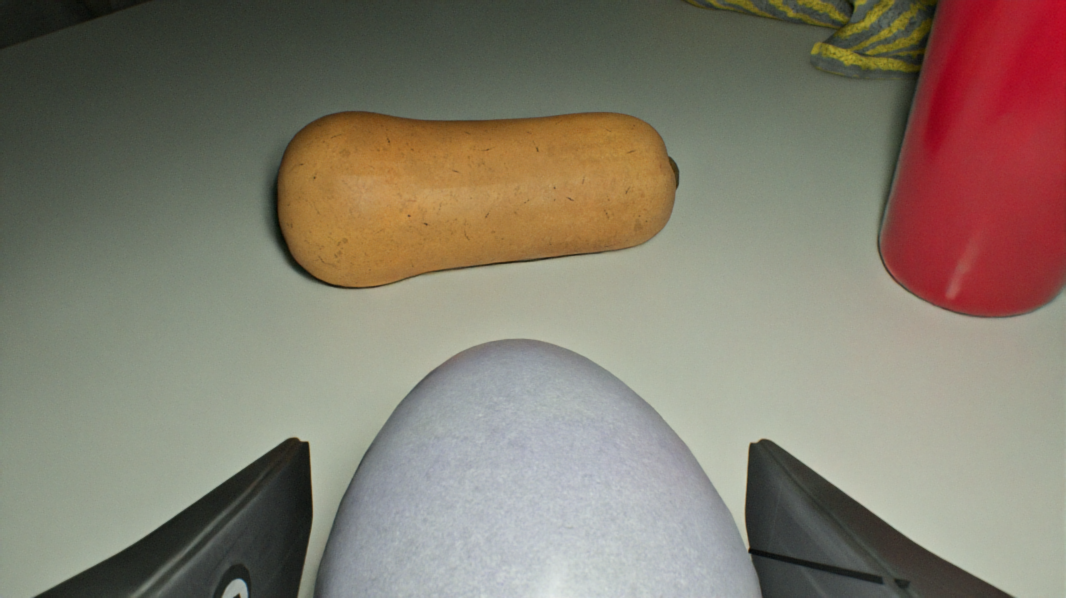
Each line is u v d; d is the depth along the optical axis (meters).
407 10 0.452
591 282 0.237
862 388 0.195
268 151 0.321
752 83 0.342
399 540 0.073
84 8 1.268
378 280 0.224
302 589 0.161
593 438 0.081
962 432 0.182
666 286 0.233
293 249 0.215
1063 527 0.161
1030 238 0.183
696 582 0.072
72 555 0.171
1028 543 0.159
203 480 0.186
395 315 0.230
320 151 0.204
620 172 0.217
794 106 0.322
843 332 0.212
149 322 0.235
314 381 0.210
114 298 0.246
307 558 0.167
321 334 0.226
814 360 0.204
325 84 0.373
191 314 0.237
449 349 0.217
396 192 0.206
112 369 0.219
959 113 0.176
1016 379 0.194
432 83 0.365
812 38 0.379
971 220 0.187
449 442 0.081
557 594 0.066
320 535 0.171
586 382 0.091
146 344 0.227
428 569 0.069
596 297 0.231
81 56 0.426
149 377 0.216
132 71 0.403
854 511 0.069
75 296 0.248
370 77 0.376
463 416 0.084
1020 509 0.165
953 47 0.172
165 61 0.412
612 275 0.239
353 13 0.455
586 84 0.353
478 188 0.211
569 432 0.080
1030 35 0.153
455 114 0.337
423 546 0.072
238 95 0.369
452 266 0.230
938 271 0.203
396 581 0.070
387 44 0.410
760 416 0.190
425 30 0.424
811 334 0.212
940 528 0.163
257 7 0.476
